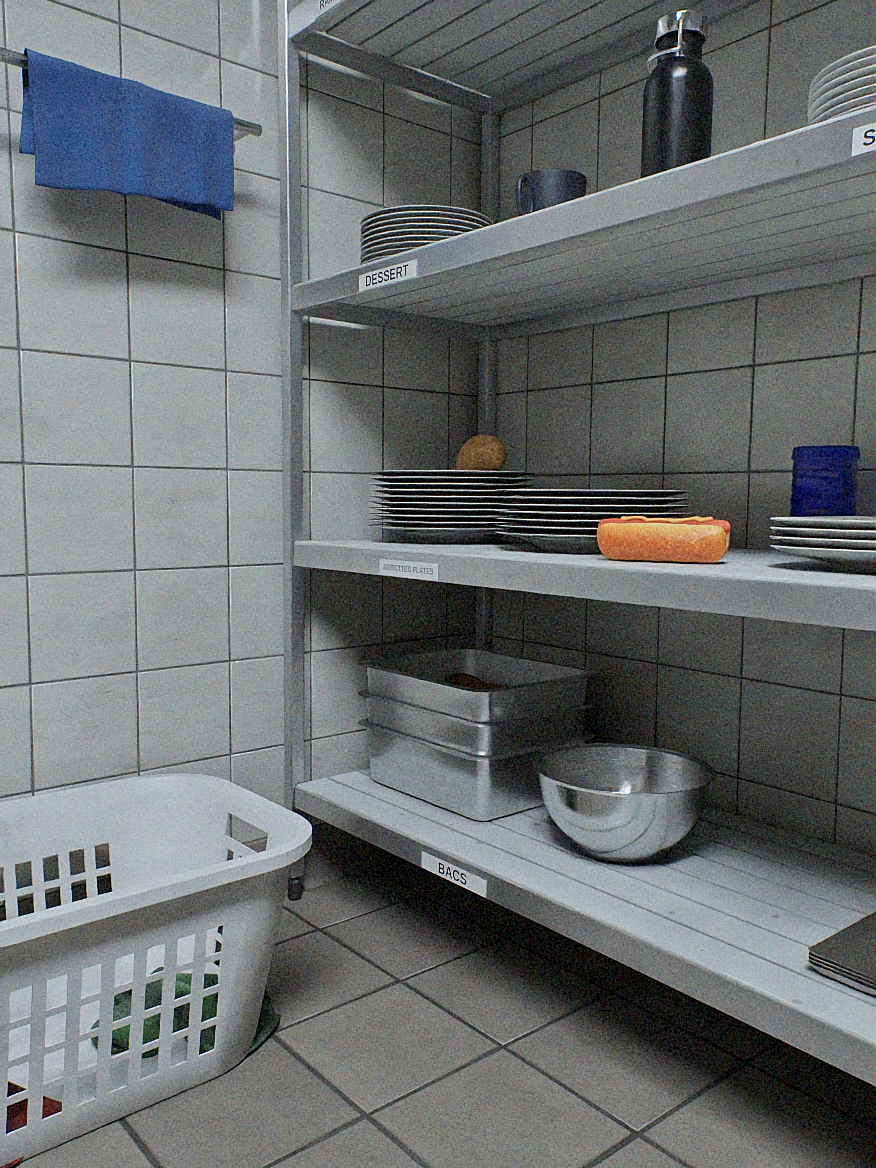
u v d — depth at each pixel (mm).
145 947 1024
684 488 1504
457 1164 987
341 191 1620
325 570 1656
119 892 984
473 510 1439
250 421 1542
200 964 1075
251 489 1553
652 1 1415
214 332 1492
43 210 1320
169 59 1417
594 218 1045
